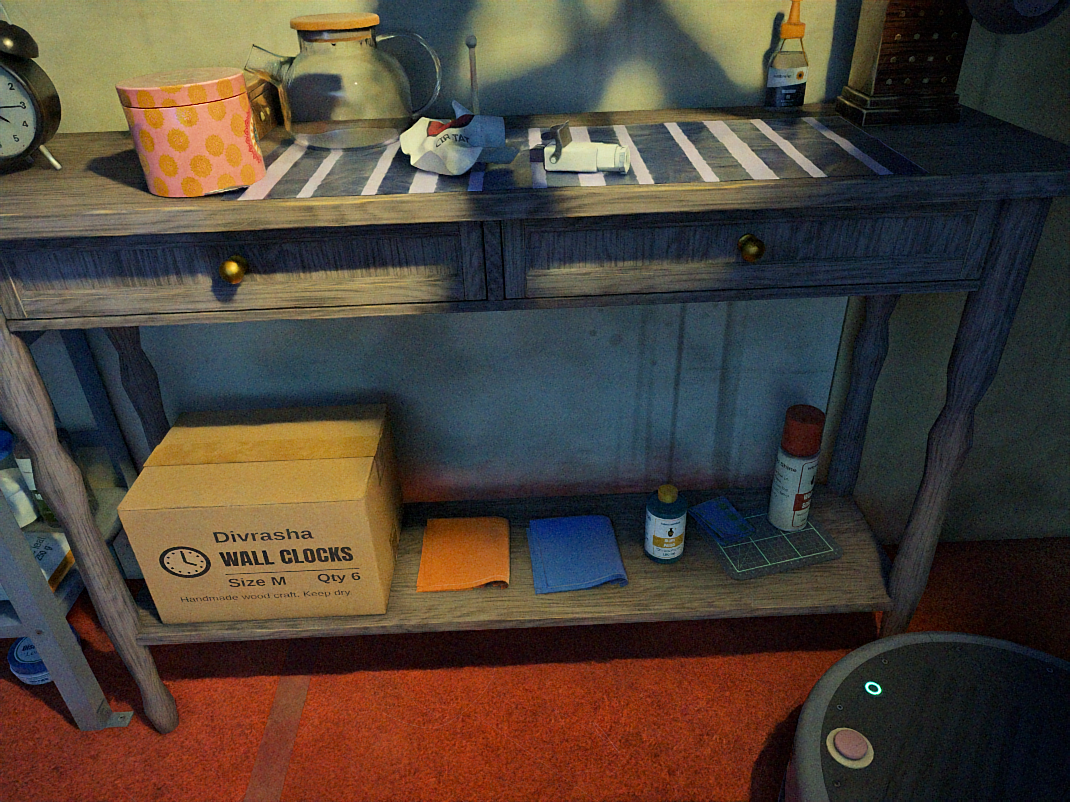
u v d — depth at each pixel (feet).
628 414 4.052
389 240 2.464
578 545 3.703
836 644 3.987
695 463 4.234
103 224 2.242
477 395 3.962
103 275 2.496
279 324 3.718
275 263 2.492
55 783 3.464
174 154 2.232
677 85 3.204
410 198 2.234
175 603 3.314
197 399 3.923
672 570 3.566
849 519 3.828
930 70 2.725
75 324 2.564
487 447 4.135
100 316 2.561
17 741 3.654
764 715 3.645
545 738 3.578
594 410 4.032
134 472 4.090
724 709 3.679
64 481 2.875
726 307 3.744
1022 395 4.066
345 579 3.272
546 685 3.828
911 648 3.065
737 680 3.817
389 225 2.422
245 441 3.412
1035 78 3.234
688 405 4.034
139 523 3.078
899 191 2.263
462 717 3.688
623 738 3.565
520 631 4.127
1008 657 3.013
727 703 3.707
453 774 3.440
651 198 2.251
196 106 2.186
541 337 3.799
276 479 3.171
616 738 3.567
